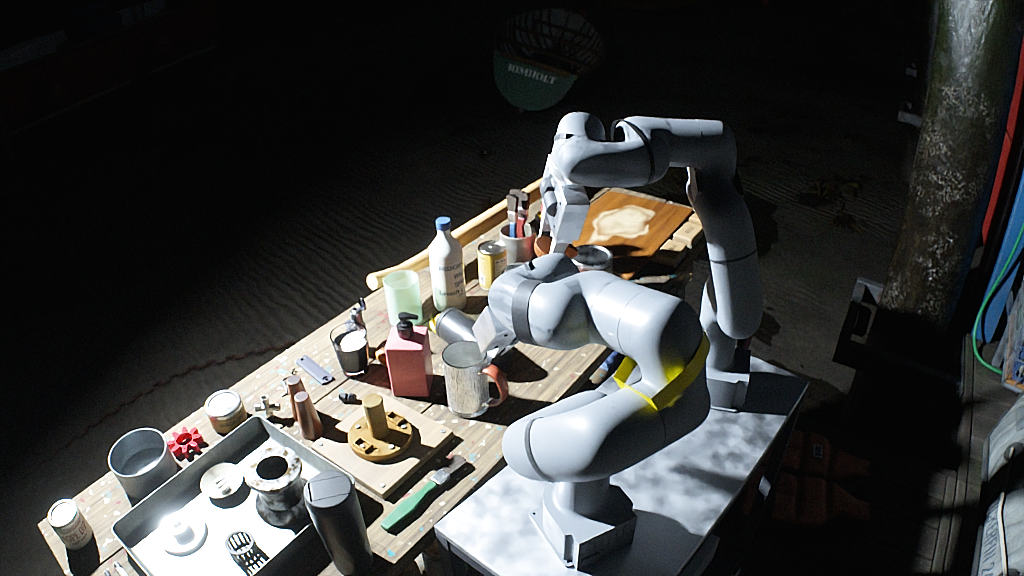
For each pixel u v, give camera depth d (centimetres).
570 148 95.0
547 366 139.4
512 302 76.0
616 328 68.1
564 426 65.8
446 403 129.9
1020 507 114.0
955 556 164.7
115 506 101.7
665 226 191.9
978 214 227.9
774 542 183.2
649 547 95.7
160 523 99.2
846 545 177.8
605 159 93.8
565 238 108.8
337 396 131.7
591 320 71.8
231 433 115.3
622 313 67.7
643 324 64.7
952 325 295.3
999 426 147.0
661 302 65.1
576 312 72.0
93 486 105.3
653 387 66.2
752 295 100.4
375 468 112.1
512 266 156.8
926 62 604.1
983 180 218.6
